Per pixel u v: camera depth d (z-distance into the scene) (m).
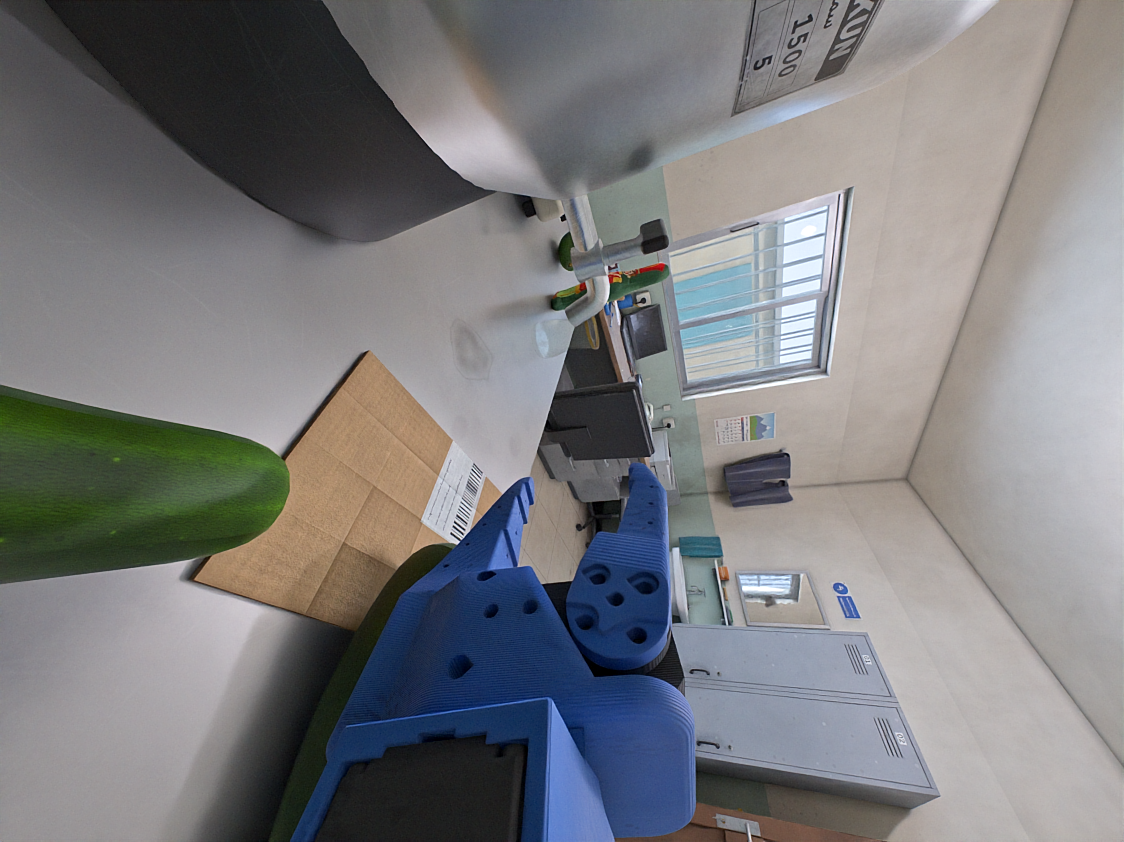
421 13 0.092
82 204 0.108
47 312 0.099
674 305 2.375
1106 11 1.218
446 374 0.269
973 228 1.784
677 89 0.111
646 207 1.979
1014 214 1.660
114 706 0.099
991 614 2.099
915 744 1.534
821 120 1.633
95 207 0.111
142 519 0.083
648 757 0.056
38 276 0.098
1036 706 1.783
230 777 0.119
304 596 0.147
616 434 1.596
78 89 0.111
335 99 0.120
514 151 0.128
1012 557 1.984
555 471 2.598
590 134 0.124
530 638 0.063
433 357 0.257
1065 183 1.433
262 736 0.130
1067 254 1.470
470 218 0.344
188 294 0.130
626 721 0.052
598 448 1.687
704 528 3.142
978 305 1.938
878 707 1.656
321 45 0.107
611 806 0.063
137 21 0.105
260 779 0.127
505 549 0.114
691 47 0.099
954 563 2.348
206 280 0.136
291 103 0.120
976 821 1.594
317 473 0.161
